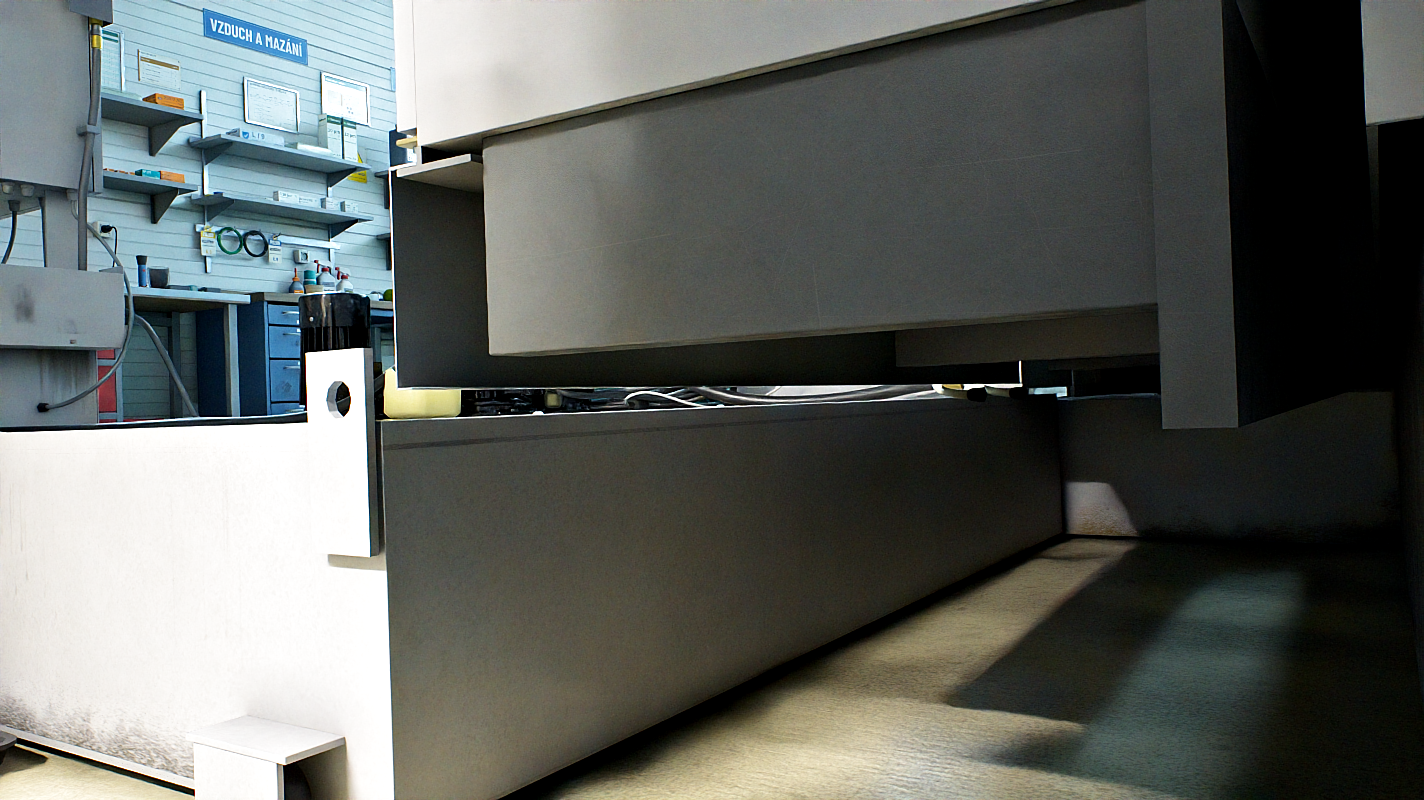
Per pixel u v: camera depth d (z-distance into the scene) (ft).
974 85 1.692
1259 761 2.908
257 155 17.507
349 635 2.490
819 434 4.292
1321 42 4.499
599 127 2.108
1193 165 1.489
